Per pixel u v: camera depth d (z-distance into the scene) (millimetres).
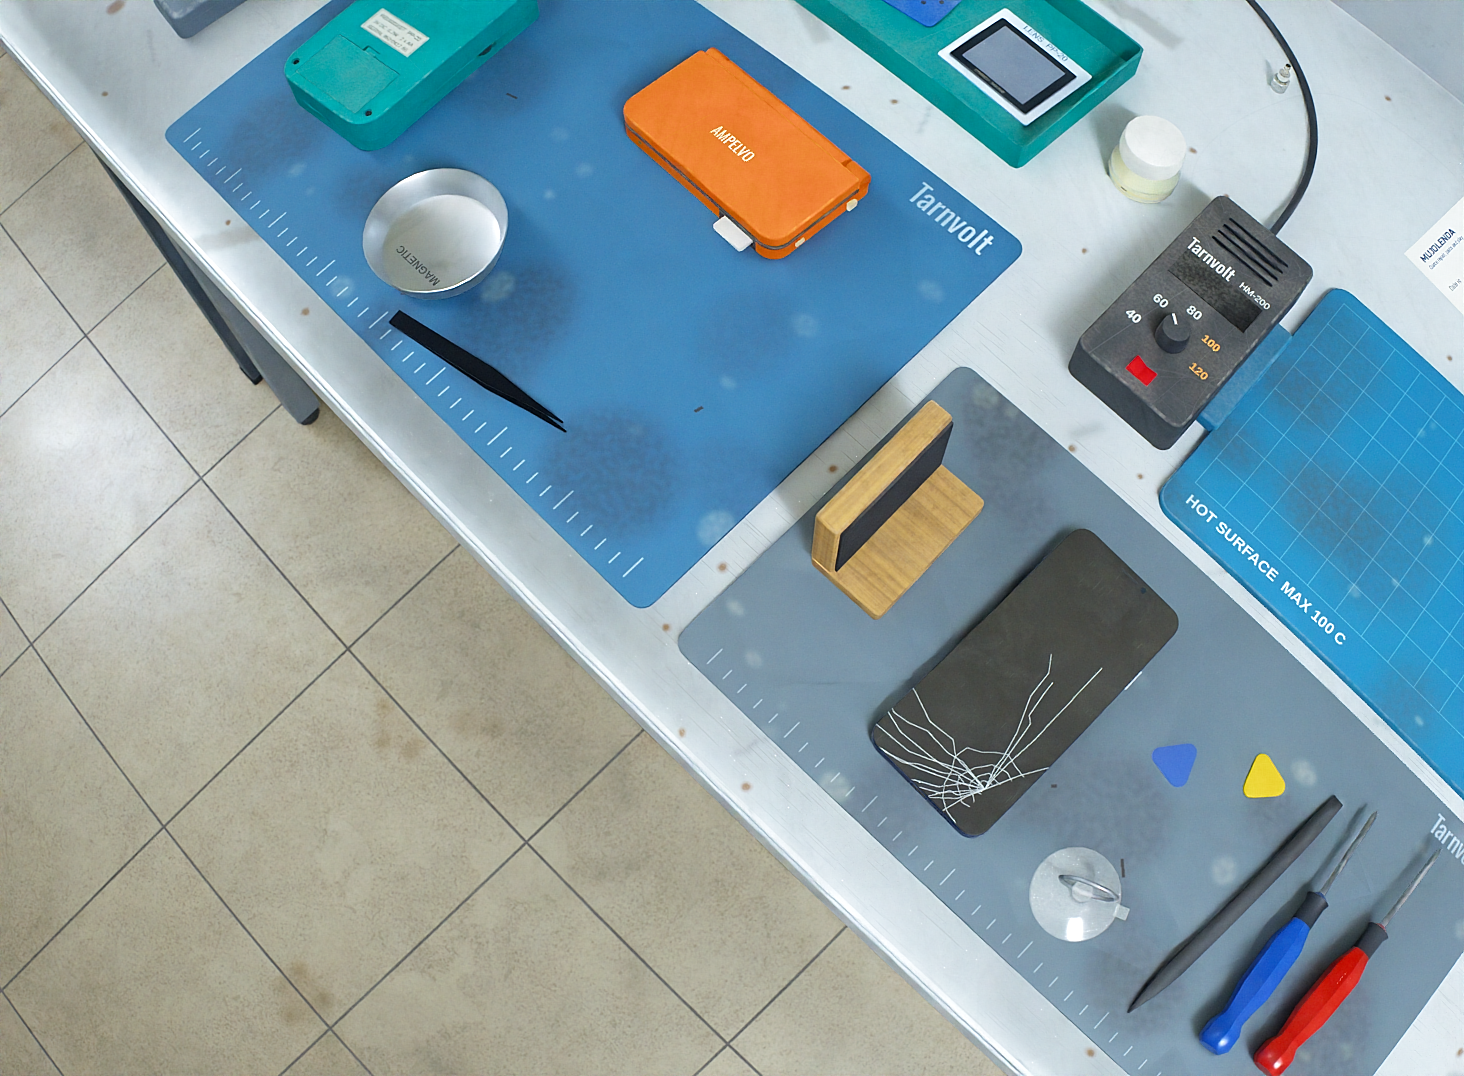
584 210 727
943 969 592
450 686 1467
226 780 1435
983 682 626
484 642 1483
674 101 725
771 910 1379
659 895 1387
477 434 683
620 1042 1336
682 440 679
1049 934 593
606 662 644
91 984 1356
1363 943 573
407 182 709
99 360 1621
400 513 1537
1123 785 616
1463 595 638
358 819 1419
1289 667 632
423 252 712
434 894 1391
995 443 675
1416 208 725
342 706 1462
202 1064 1327
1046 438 675
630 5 779
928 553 648
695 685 640
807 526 663
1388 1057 566
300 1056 1332
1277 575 645
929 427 611
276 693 1468
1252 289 671
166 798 1429
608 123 747
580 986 1356
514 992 1355
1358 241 717
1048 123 742
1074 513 662
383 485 1549
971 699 623
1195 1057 571
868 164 734
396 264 710
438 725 1453
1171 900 596
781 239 694
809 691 635
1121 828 609
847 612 648
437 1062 1330
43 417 1596
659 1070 1325
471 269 707
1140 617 634
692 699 638
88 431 1587
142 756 1446
